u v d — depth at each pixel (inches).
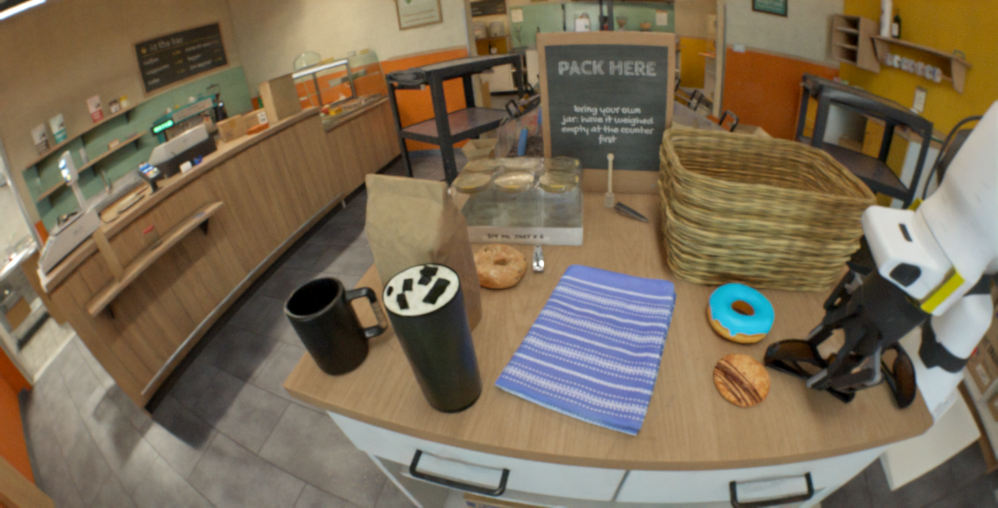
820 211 13.58
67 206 65.37
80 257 33.23
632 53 22.78
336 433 47.36
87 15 53.32
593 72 24.39
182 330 56.95
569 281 19.92
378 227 15.55
